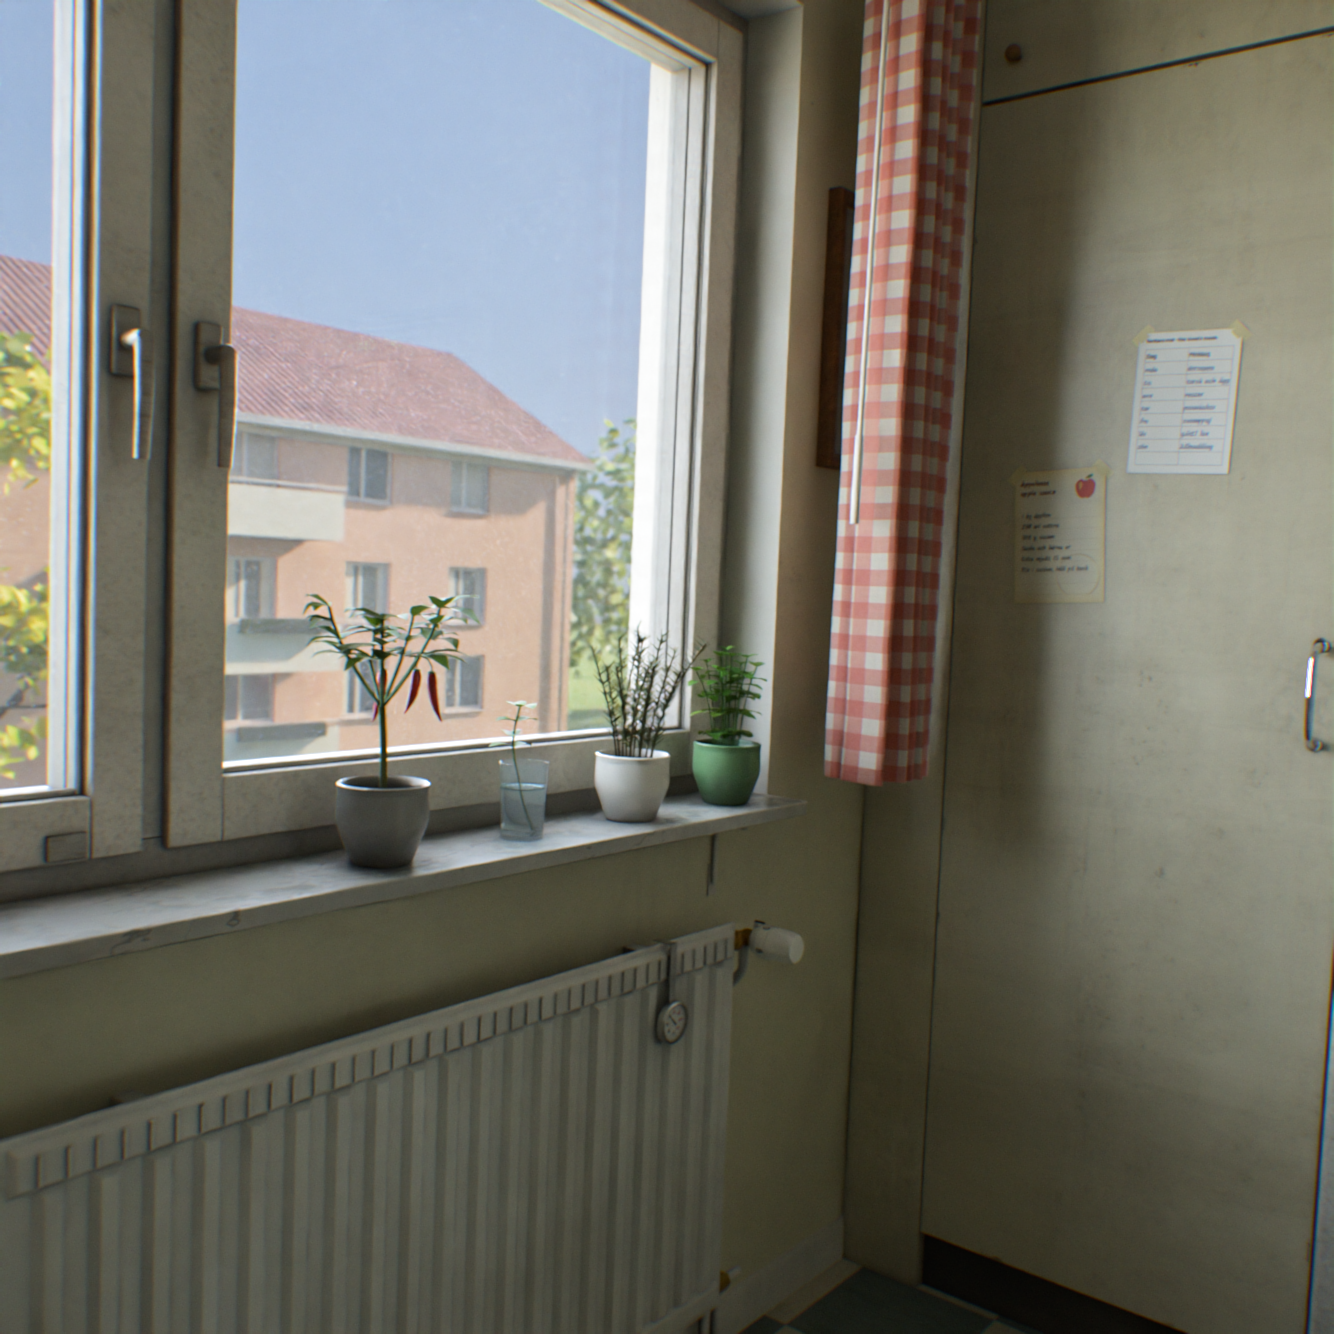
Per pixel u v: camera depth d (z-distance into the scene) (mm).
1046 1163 2088
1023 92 2069
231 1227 1247
